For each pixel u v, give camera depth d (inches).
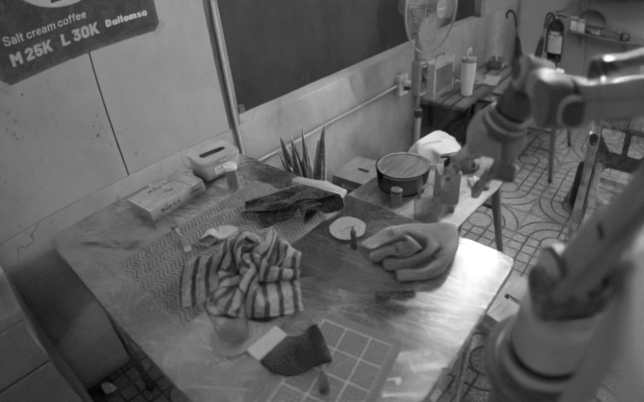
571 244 15.80
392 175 60.67
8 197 43.68
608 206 13.10
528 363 18.48
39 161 45.81
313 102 78.80
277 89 118.47
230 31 101.34
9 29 38.62
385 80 94.94
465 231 84.27
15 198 44.43
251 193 48.64
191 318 33.13
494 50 139.67
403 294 32.35
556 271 16.37
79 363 56.60
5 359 31.13
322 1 121.50
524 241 79.90
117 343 61.29
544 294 16.32
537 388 18.16
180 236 42.14
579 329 16.60
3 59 39.04
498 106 23.11
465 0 162.46
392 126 103.32
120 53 49.74
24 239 46.49
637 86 12.42
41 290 49.73
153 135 56.50
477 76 116.36
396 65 96.54
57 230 49.84
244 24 103.76
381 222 41.68
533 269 17.62
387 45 152.68
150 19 51.18
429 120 112.04
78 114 48.04
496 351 20.95
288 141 76.78
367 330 30.55
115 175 54.04
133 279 37.70
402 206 59.92
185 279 35.78
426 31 75.74
